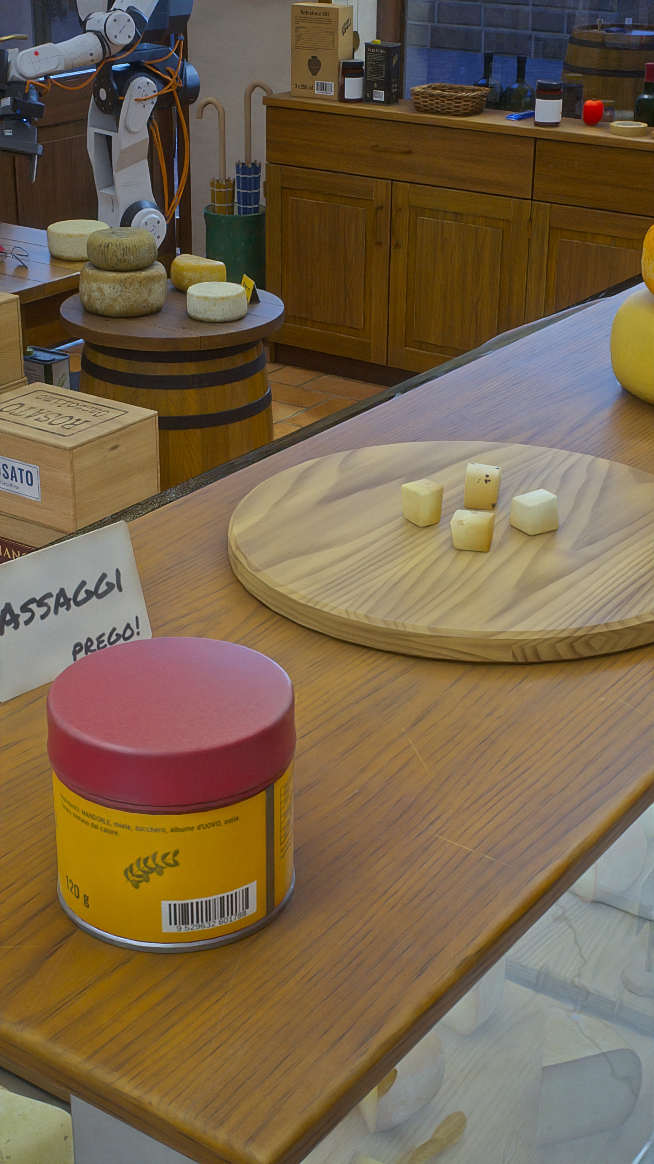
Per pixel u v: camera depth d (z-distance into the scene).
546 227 4.776
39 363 4.105
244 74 5.649
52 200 5.459
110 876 0.535
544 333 1.206
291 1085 0.486
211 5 5.632
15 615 0.699
